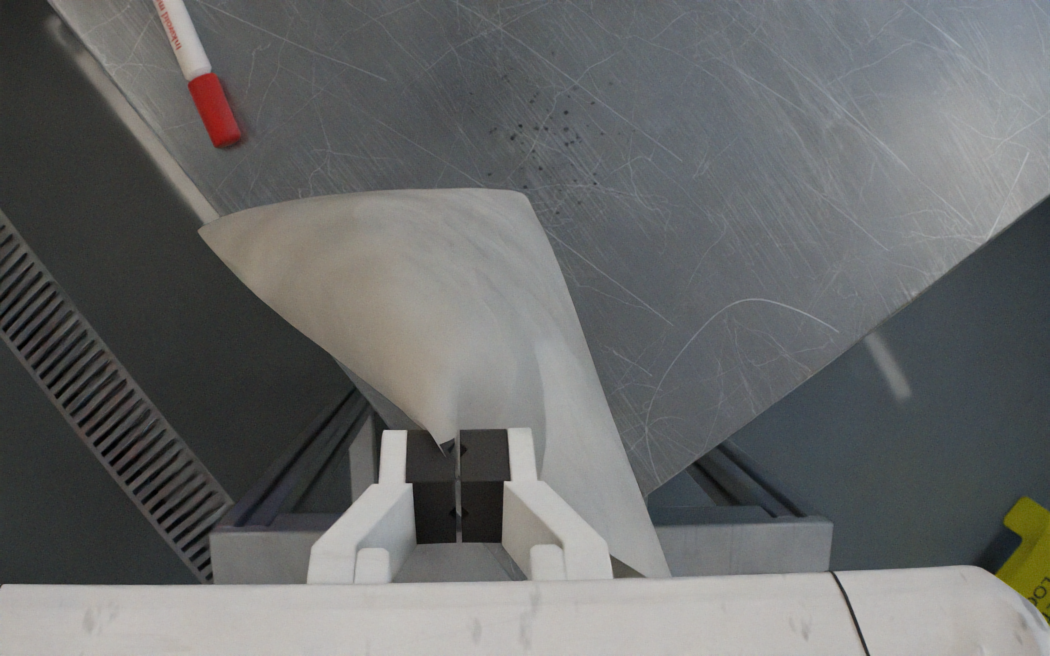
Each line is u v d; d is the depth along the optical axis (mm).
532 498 159
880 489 1427
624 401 502
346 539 152
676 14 435
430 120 459
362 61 450
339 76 453
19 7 1231
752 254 473
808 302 480
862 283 475
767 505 640
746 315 484
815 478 1426
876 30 429
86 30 445
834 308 480
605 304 486
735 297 481
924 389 1372
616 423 505
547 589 134
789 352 489
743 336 487
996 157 446
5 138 1299
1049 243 1282
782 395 497
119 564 1517
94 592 136
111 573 1523
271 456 1449
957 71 432
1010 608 126
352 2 440
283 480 755
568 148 461
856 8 426
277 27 445
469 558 612
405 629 129
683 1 432
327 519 645
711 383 496
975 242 463
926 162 451
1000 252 1294
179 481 1468
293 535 611
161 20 435
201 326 1388
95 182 1321
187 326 1389
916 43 430
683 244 474
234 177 471
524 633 128
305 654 126
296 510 747
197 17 443
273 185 472
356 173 469
